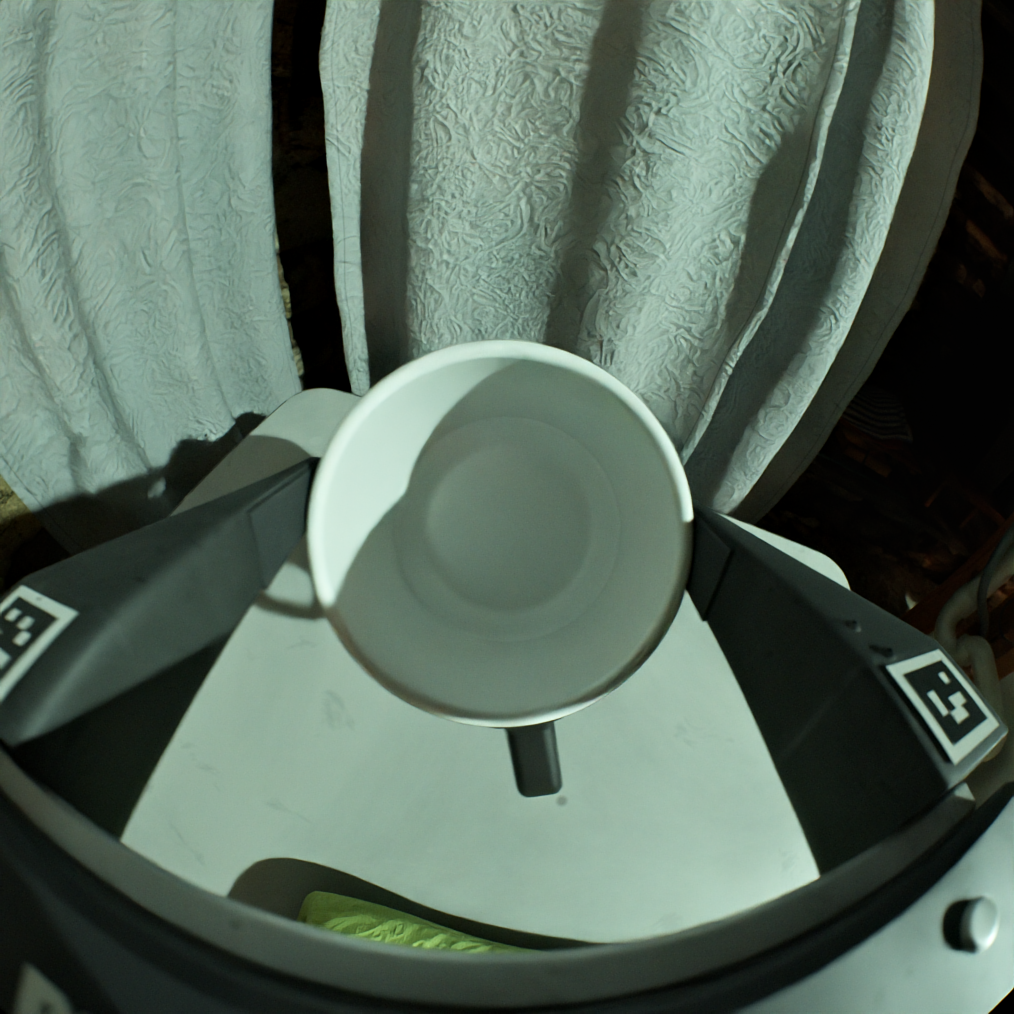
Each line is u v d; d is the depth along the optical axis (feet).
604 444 0.398
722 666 0.792
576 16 0.681
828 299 1.275
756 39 0.520
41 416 0.832
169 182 0.798
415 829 0.540
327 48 0.854
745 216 1.076
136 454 1.200
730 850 0.510
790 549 1.045
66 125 0.340
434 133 1.106
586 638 0.381
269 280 1.641
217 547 0.189
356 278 1.837
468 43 0.816
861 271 1.101
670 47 0.632
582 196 1.207
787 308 1.499
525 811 0.581
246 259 1.447
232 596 0.203
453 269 1.552
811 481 4.231
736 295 1.294
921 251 0.952
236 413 2.021
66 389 0.762
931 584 4.158
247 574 0.221
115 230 0.781
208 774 0.523
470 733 0.673
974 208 2.076
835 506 4.325
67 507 1.066
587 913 0.446
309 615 0.786
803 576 0.190
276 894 0.402
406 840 0.524
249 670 0.682
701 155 0.933
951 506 4.164
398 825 0.541
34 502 0.868
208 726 0.586
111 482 1.044
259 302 1.649
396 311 1.955
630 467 0.365
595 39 0.735
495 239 1.465
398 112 1.133
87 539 1.201
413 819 0.552
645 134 0.911
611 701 0.734
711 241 1.200
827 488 4.199
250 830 0.475
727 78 0.685
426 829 0.543
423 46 0.826
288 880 0.428
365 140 1.285
